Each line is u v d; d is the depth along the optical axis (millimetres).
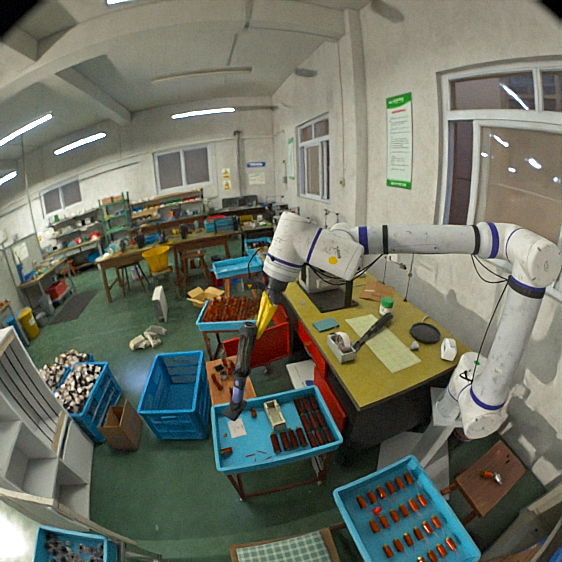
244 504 1158
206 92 4048
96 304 3429
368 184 2531
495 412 620
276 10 1313
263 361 1991
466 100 2058
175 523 994
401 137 1804
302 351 2101
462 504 963
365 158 2386
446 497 1032
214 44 2086
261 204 6041
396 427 1306
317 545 639
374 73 1733
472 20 571
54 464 826
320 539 665
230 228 3726
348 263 594
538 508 639
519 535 582
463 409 749
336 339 1178
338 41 1765
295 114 3879
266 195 6238
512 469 688
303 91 3300
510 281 507
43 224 4336
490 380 618
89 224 4627
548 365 949
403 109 1630
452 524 555
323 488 1246
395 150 1943
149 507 1051
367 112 2106
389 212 2326
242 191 5999
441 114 1332
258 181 5986
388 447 1438
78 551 421
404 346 1196
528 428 1057
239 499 1186
